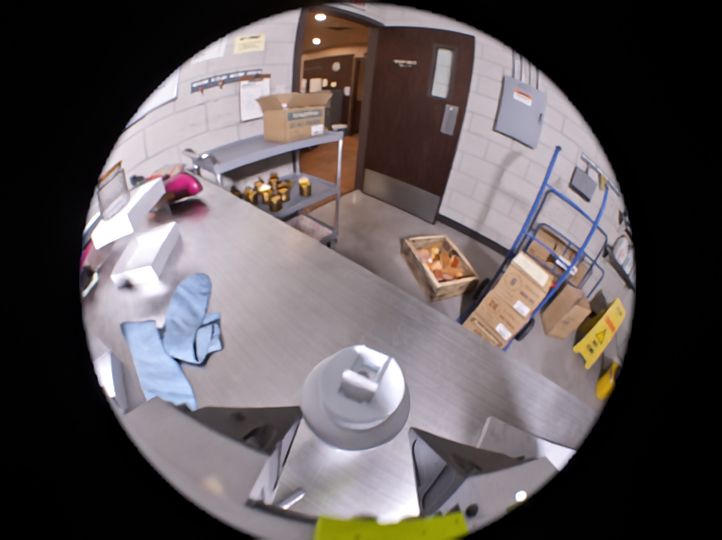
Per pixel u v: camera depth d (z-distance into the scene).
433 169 1.827
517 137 1.187
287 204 1.229
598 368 1.023
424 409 0.200
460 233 2.133
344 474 0.150
